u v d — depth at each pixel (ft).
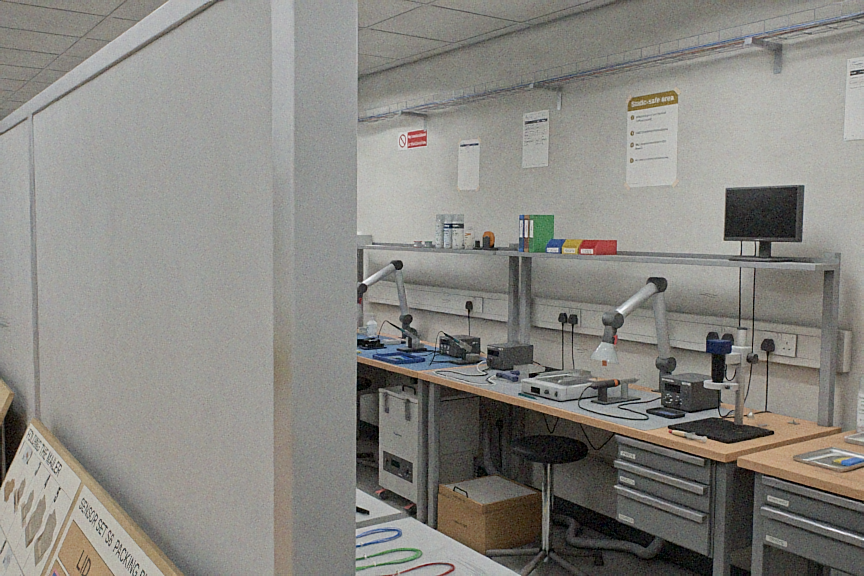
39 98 5.036
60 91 4.524
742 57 11.291
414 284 18.013
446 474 14.711
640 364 12.946
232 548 2.644
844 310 10.237
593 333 13.533
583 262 13.891
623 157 13.093
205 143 2.725
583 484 14.066
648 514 9.839
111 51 3.614
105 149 3.812
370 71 19.052
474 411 14.973
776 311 10.995
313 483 2.258
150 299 3.302
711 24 11.679
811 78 10.491
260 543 2.453
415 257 18.086
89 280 4.166
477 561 5.455
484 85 15.913
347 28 2.225
